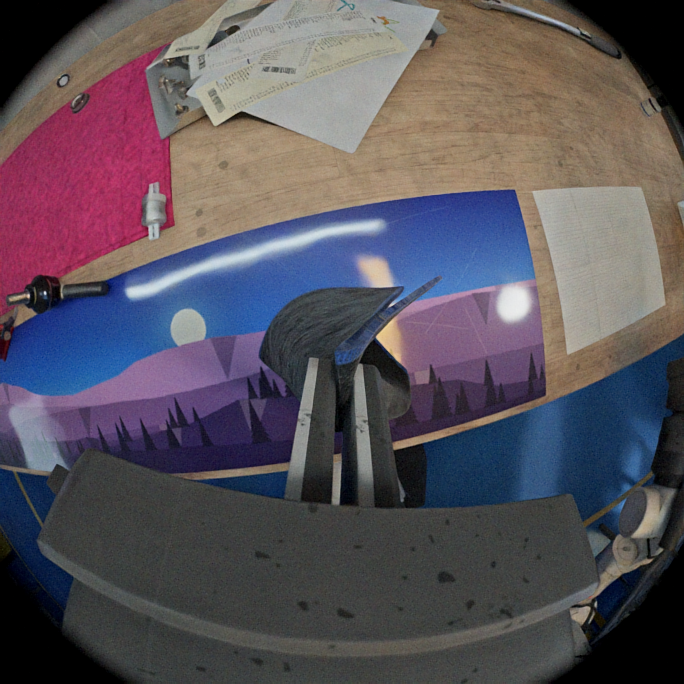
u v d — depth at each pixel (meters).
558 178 0.312
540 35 0.272
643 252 0.324
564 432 1.317
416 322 0.332
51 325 0.325
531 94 0.295
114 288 0.322
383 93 0.294
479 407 0.345
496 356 0.338
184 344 0.332
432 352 0.336
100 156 0.295
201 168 0.308
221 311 0.328
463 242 0.322
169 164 0.303
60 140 0.285
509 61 0.287
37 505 1.370
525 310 0.332
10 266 0.307
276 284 0.326
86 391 0.337
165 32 0.269
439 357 0.337
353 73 0.281
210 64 0.260
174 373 0.335
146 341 0.330
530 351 0.338
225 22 0.259
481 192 0.315
